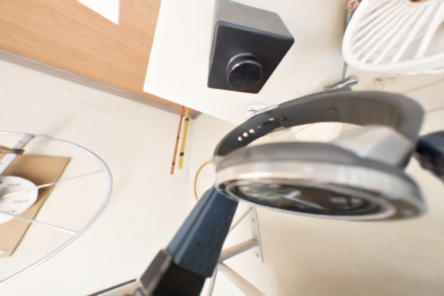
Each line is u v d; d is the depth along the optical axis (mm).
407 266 245
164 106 1392
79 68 956
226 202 63
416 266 238
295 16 159
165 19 161
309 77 250
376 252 276
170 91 285
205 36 180
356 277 288
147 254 836
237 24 111
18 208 591
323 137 258
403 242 255
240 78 144
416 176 264
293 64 223
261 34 117
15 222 603
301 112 63
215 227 53
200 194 948
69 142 757
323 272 331
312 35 179
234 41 122
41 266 606
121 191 890
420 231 244
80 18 670
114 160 939
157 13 653
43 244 632
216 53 133
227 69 151
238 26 111
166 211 999
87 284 659
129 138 1059
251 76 141
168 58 210
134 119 1147
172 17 159
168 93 291
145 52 844
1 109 729
